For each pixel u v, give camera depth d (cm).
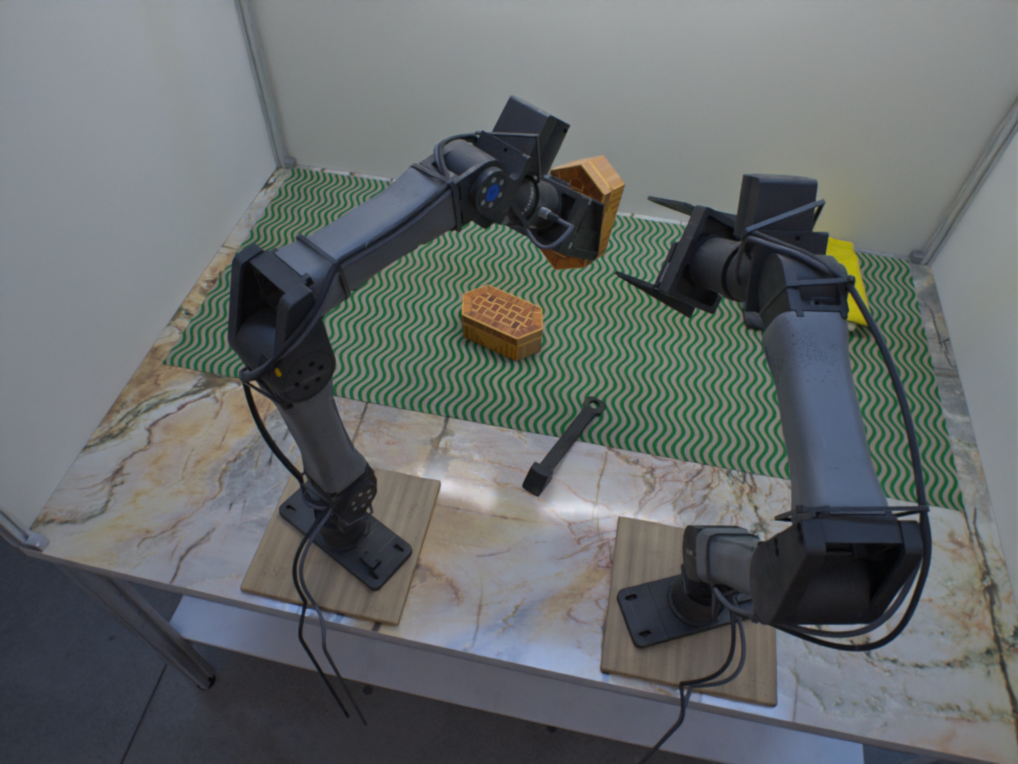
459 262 131.0
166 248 115.8
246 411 109.0
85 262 97.7
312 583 91.0
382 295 125.2
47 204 89.0
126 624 118.6
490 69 124.1
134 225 106.7
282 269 60.1
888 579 51.0
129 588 113.3
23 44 80.7
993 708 83.6
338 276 61.8
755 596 58.0
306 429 71.7
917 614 90.9
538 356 117.1
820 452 52.6
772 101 117.9
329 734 144.8
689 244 74.0
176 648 133.5
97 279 100.8
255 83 133.7
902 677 85.8
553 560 94.8
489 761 142.3
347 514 85.4
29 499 94.8
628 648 86.6
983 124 113.1
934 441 108.0
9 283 85.3
